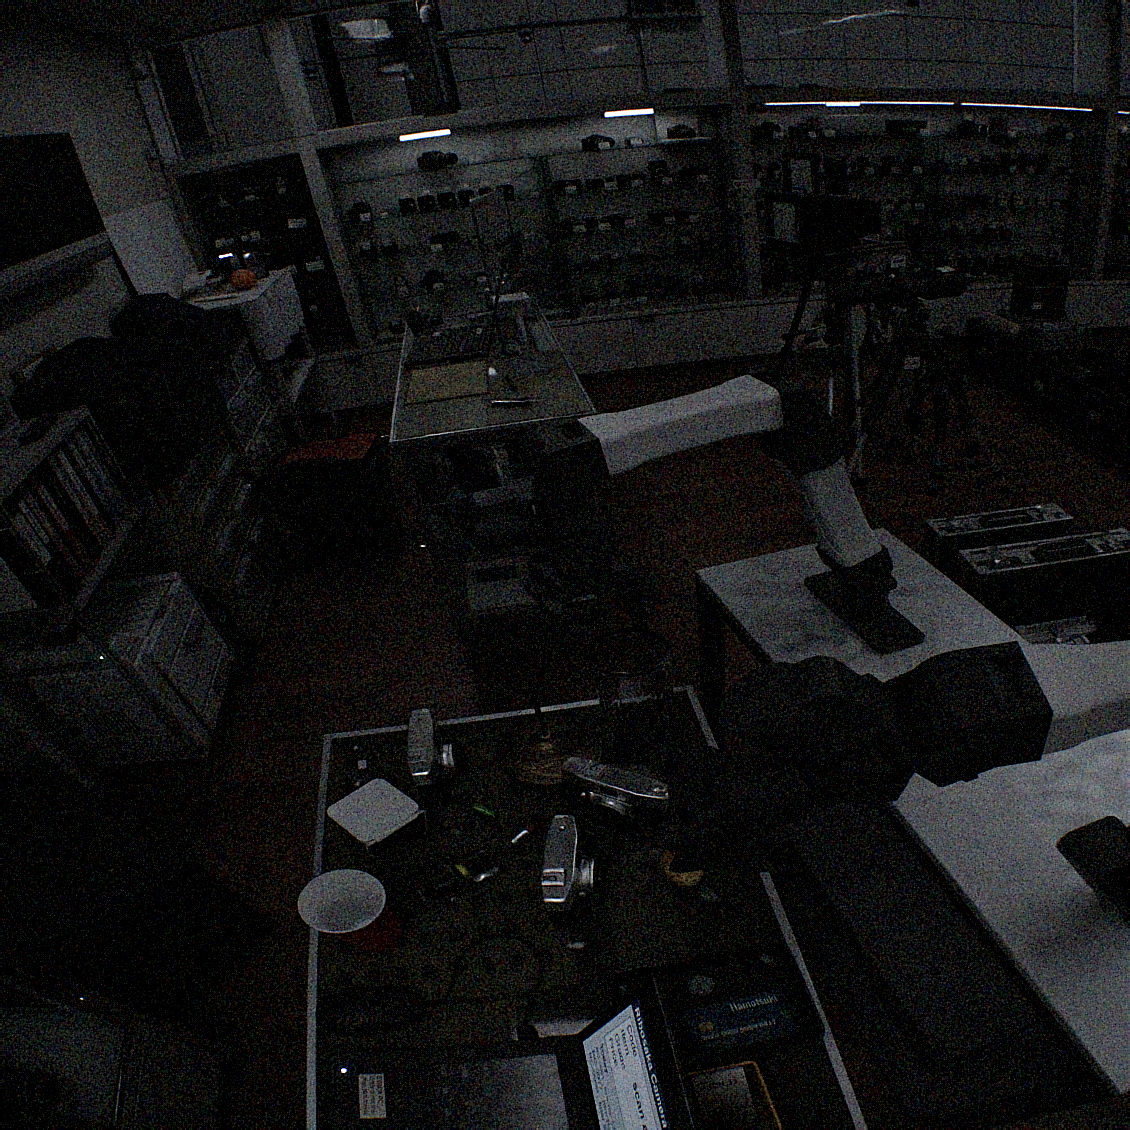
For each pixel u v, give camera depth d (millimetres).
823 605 1086
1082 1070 504
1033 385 3428
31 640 1816
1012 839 709
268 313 2988
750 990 620
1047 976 567
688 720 948
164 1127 954
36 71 2028
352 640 2518
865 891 1237
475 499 770
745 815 471
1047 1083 927
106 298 2553
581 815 838
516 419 1811
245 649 2433
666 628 2400
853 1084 1138
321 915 675
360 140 3228
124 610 1921
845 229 2528
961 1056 998
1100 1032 505
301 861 1761
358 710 2226
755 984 624
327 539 2937
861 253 2633
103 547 1708
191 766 2076
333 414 4077
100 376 1877
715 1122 494
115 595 2003
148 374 2212
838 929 1236
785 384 748
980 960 1074
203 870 1375
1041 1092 568
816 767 443
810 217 2443
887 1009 1096
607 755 913
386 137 3234
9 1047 982
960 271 2414
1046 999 550
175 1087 1044
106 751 1874
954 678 416
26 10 1803
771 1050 551
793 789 453
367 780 894
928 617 1034
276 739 2148
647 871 762
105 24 2296
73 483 1613
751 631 1057
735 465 3261
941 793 778
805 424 767
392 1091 549
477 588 2312
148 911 1284
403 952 700
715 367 4304
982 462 3072
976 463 3026
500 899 750
